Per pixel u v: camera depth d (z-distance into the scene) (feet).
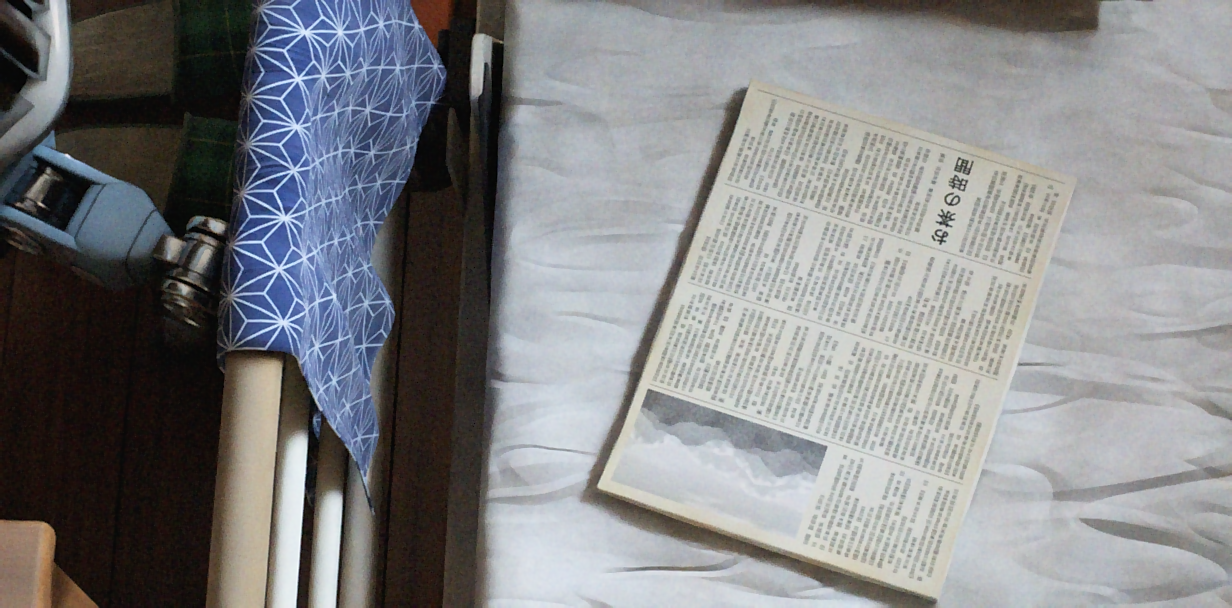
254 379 4.457
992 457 5.199
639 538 5.190
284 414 4.843
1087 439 5.192
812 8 5.546
